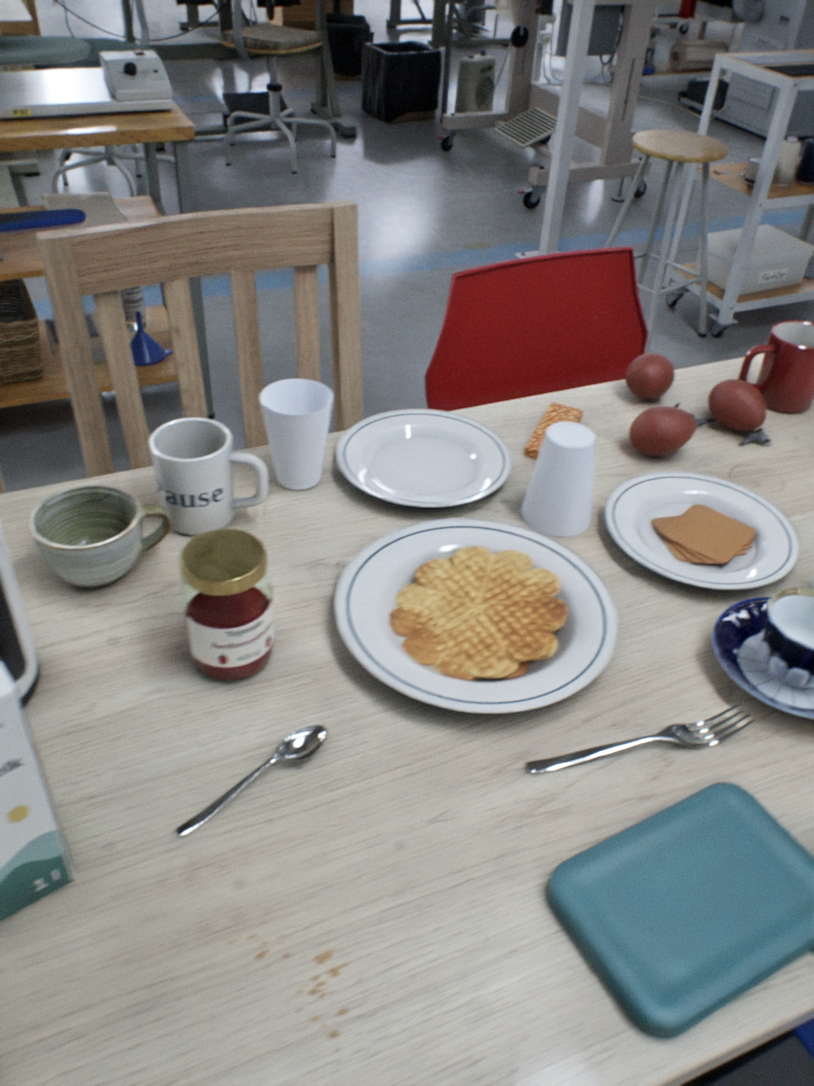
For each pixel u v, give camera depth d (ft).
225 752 2.409
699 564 3.088
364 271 11.046
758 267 9.753
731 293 9.576
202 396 4.233
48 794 1.946
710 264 10.061
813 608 2.705
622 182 13.386
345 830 2.243
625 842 2.193
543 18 18.524
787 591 2.688
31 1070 1.792
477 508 3.304
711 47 19.036
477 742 2.474
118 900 2.074
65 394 7.606
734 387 3.715
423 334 9.799
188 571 2.390
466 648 2.683
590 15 9.822
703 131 9.453
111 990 1.918
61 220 7.068
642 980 1.935
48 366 7.911
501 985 1.965
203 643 2.504
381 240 11.858
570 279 4.828
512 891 2.137
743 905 2.085
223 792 2.312
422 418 3.660
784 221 13.164
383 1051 1.849
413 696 2.484
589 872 2.130
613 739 2.504
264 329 9.715
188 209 7.102
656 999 1.905
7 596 2.104
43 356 8.045
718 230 12.743
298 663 2.670
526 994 1.952
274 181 13.488
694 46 18.888
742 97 16.750
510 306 4.741
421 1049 1.856
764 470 3.588
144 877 2.121
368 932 2.043
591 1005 1.941
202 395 4.231
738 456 3.659
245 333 4.177
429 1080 1.811
